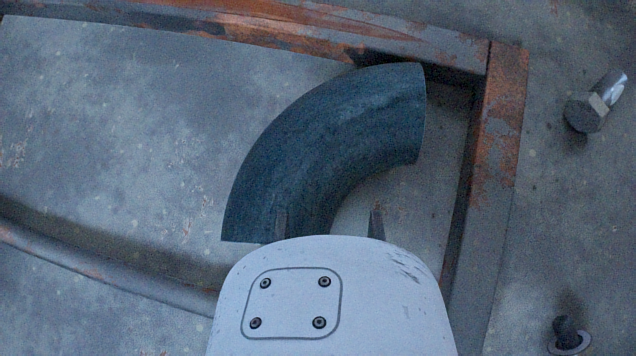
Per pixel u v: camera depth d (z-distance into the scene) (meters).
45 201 0.221
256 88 0.226
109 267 0.194
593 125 0.198
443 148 0.216
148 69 0.231
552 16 0.226
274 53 0.229
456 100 0.220
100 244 0.215
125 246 0.214
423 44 0.200
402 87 0.165
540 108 0.217
